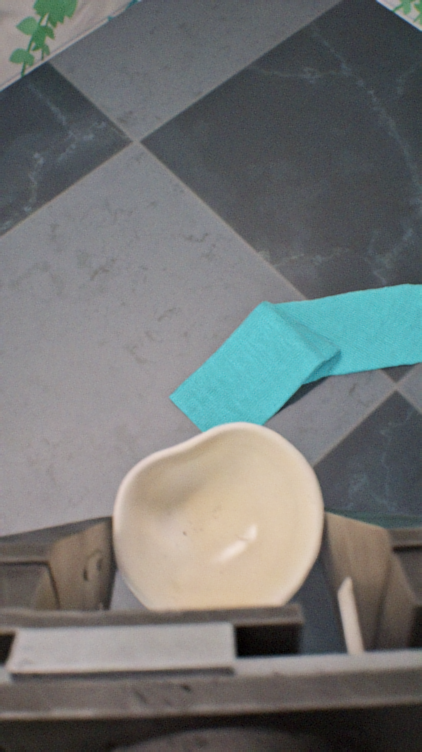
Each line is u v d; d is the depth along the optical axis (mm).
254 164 563
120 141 583
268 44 619
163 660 92
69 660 92
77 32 629
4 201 565
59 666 91
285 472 195
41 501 459
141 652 93
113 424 478
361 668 95
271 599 183
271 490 205
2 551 117
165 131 584
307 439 464
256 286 515
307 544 185
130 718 84
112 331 508
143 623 98
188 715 84
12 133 595
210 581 200
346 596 156
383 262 517
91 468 466
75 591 137
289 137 572
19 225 553
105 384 491
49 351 505
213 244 533
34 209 559
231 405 474
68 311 518
